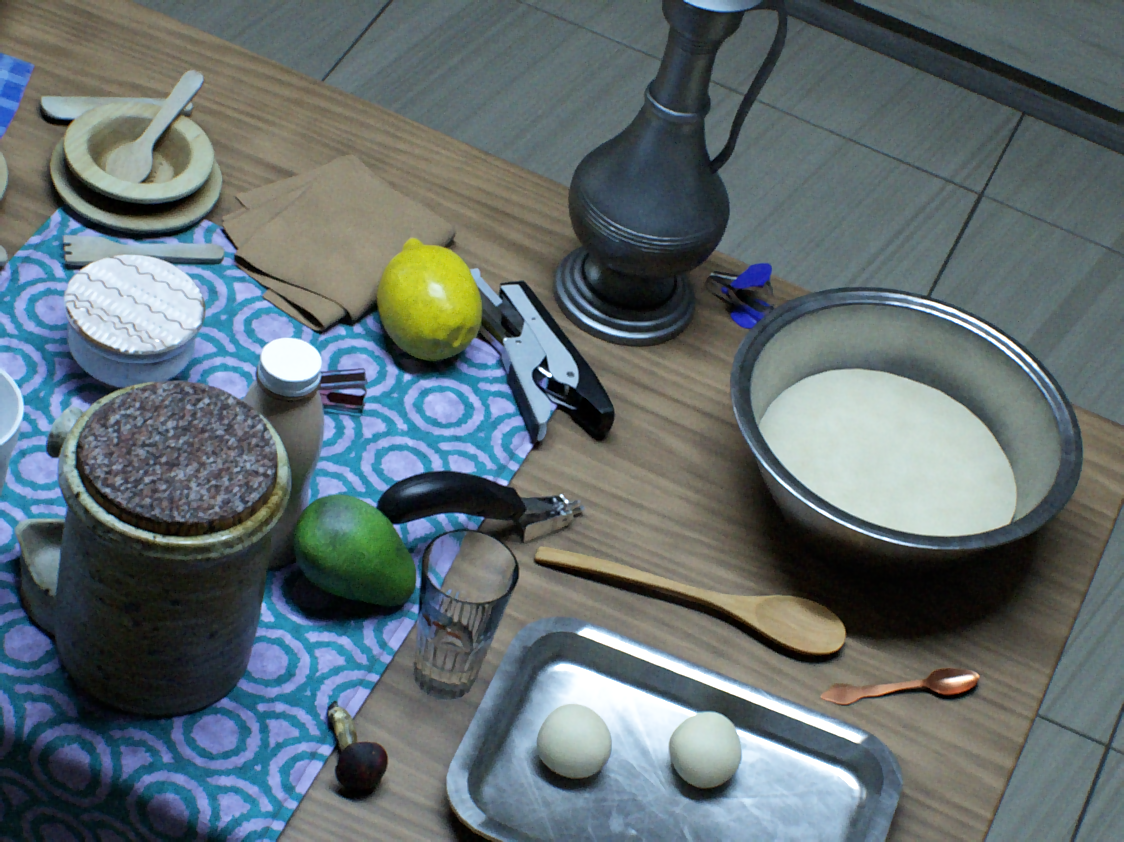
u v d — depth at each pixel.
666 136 2.113
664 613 2.038
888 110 3.863
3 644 1.906
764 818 1.926
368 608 1.986
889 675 2.036
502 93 3.738
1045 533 2.163
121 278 2.074
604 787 1.920
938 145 3.831
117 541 1.762
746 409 2.049
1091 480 2.212
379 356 2.157
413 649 1.973
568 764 1.898
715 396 2.199
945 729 2.011
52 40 2.344
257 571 1.836
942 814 1.958
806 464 2.104
